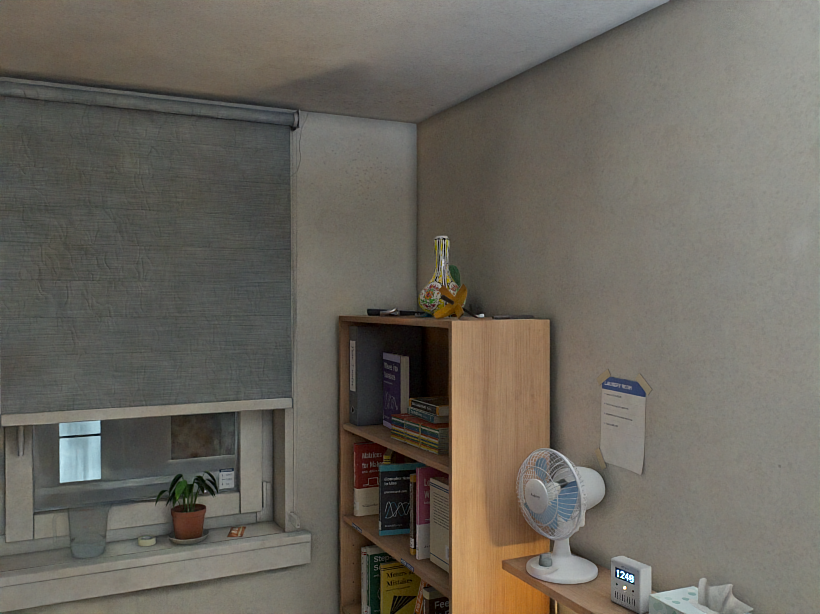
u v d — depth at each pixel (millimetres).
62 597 2186
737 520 1459
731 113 1466
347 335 2554
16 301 2139
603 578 1734
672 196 1606
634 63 1708
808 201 1318
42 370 2167
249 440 2601
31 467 2309
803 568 1331
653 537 1663
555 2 1620
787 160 1355
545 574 1716
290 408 2530
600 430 1821
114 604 2294
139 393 2283
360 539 2582
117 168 2257
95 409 2226
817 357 1304
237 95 2346
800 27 1330
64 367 2192
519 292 2133
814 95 1307
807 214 1320
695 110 1547
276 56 1974
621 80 1747
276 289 2467
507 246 2187
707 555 1526
